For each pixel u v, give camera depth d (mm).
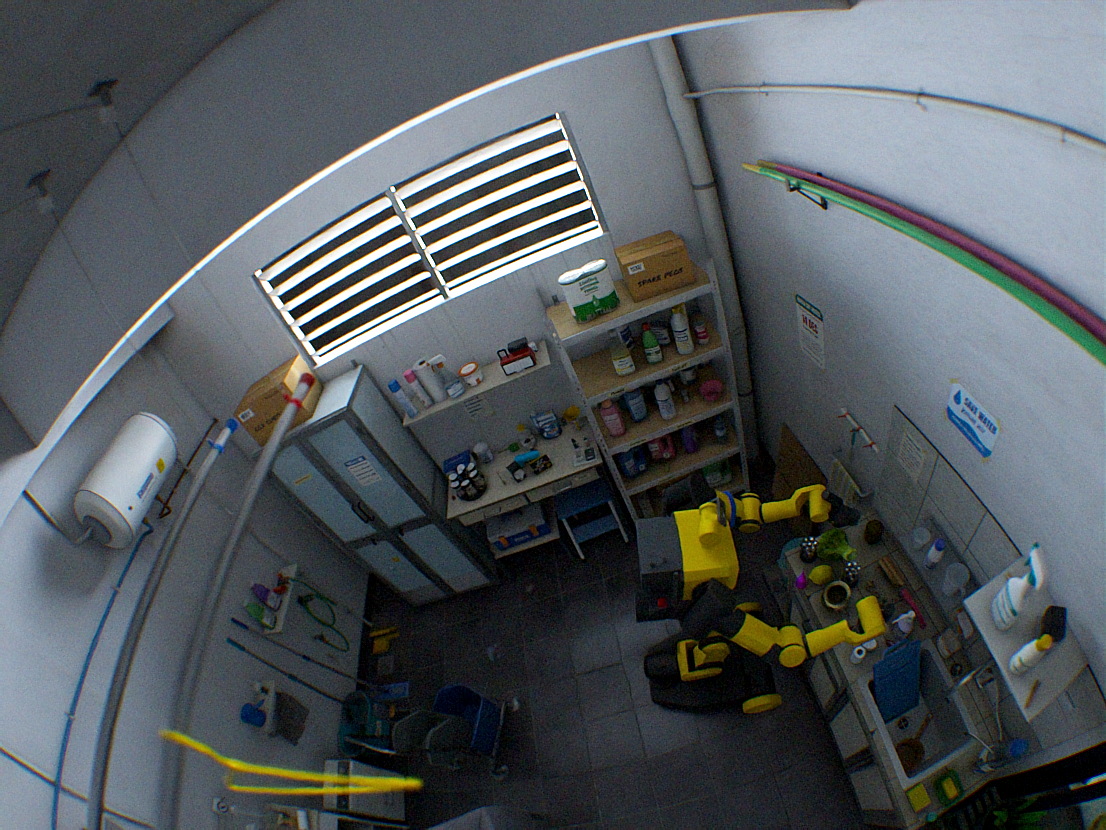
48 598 923
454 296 2278
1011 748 634
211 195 729
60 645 888
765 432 2972
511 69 718
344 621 2961
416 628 3074
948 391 990
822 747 1650
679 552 1299
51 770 500
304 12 550
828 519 1439
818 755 1629
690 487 1447
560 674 2492
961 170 636
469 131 1778
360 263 2117
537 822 1825
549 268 2252
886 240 1029
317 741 2112
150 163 631
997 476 848
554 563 3126
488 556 2915
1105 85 180
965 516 1020
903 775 899
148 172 641
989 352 777
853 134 934
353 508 2412
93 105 323
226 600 2015
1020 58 323
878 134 840
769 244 1806
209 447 2314
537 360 2358
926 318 989
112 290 769
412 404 2367
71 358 825
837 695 1406
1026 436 709
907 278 1007
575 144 1916
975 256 675
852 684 1222
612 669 2414
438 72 698
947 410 1017
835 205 1197
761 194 1655
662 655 2052
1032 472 705
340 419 2084
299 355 2221
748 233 1969
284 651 2268
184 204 719
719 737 1908
